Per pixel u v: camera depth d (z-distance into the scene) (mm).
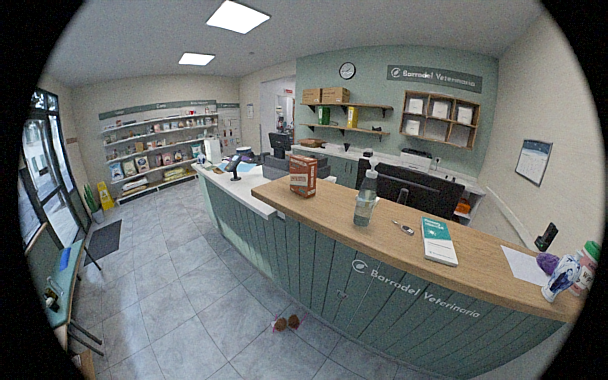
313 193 633
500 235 851
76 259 482
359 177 847
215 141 1540
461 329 374
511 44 554
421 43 1442
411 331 538
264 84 3651
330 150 2524
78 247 580
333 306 829
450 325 405
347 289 699
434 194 615
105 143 1626
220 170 1371
